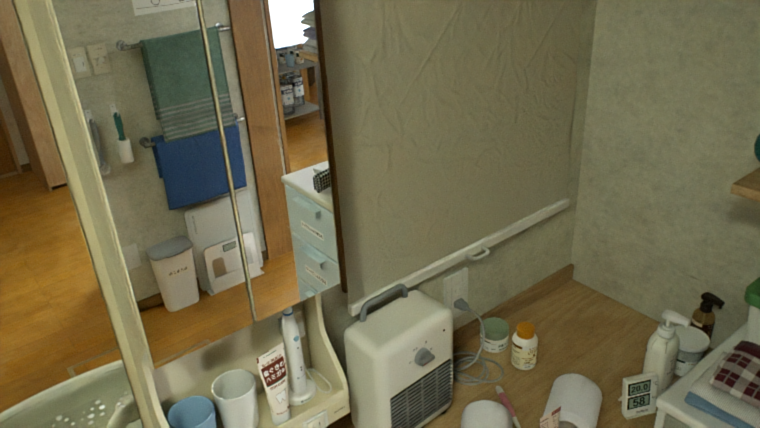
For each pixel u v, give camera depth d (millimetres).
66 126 793
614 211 1581
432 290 1420
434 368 1254
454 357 1502
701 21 1267
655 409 1319
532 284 1668
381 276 1265
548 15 1316
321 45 1019
